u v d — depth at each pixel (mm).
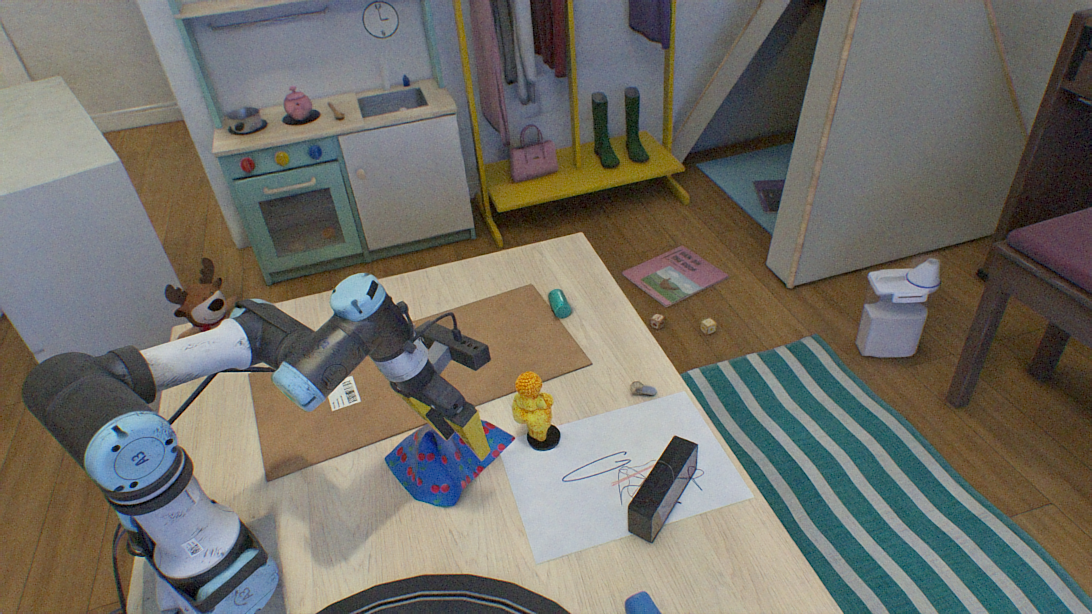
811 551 1627
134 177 3394
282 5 2390
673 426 1214
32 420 2163
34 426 2142
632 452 1177
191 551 793
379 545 1078
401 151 2462
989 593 1526
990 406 1925
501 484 1148
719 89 2769
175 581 807
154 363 800
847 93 2244
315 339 846
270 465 1212
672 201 2867
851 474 1781
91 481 1959
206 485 1194
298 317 1532
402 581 1020
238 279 2666
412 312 1515
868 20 2202
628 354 1363
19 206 1624
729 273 2467
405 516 1114
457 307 1511
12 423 2160
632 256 2590
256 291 2597
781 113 3120
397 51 2575
